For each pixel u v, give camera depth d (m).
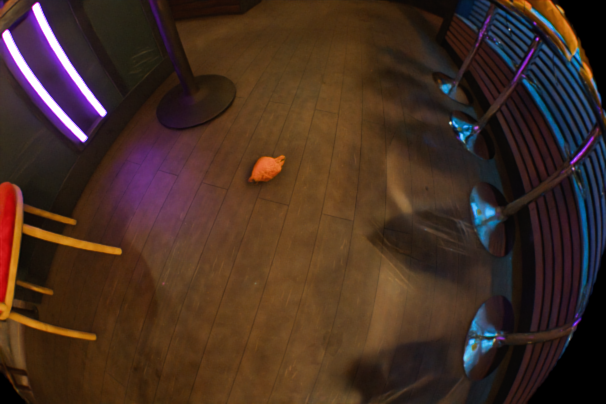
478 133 0.797
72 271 0.571
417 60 1.241
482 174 0.729
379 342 0.466
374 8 1.991
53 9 0.298
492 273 0.504
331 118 0.903
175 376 0.422
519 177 0.620
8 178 0.352
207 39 1.445
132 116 0.987
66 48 0.465
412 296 0.524
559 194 0.307
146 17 0.799
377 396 0.369
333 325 0.508
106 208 0.717
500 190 0.678
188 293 0.565
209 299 0.557
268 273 0.596
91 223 0.682
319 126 0.880
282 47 1.278
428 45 1.443
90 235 0.655
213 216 0.693
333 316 0.521
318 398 0.391
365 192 0.716
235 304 0.550
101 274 0.578
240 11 1.724
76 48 0.513
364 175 0.751
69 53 0.491
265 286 0.576
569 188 0.243
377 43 1.349
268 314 0.534
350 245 0.626
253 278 0.589
